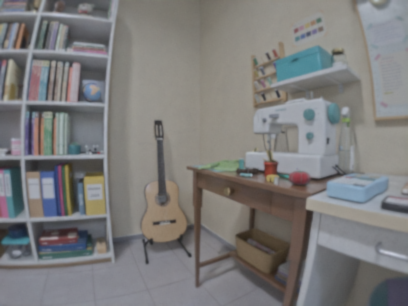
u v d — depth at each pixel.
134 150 1.632
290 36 0.995
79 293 0.860
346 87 0.746
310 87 0.872
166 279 1.094
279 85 0.880
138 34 1.621
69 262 1.098
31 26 1.054
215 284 1.050
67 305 0.745
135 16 1.598
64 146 1.178
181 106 1.843
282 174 0.654
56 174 1.090
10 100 0.964
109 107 1.524
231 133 1.508
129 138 1.610
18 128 1.160
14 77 0.988
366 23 0.598
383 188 0.354
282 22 1.033
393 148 0.573
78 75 1.146
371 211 0.266
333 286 0.491
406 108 0.507
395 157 0.565
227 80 1.543
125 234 1.585
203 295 0.952
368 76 0.649
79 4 1.238
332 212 0.335
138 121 1.646
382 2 0.497
